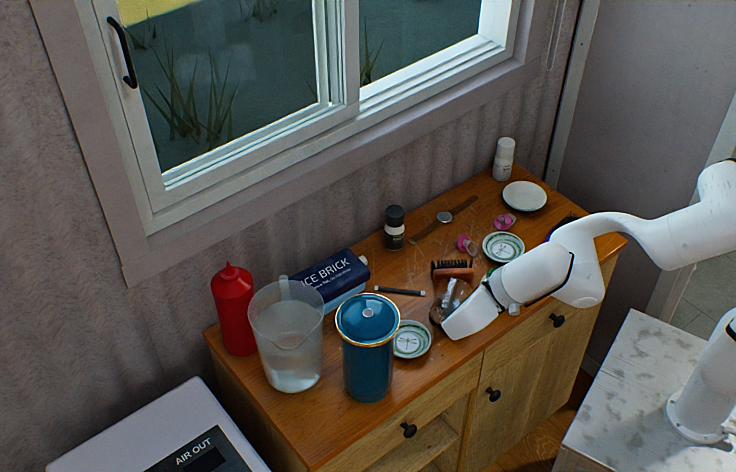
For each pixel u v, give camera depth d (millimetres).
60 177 1161
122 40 1082
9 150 1068
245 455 1389
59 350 1355
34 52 1010
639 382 1601
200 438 1414
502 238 1731
